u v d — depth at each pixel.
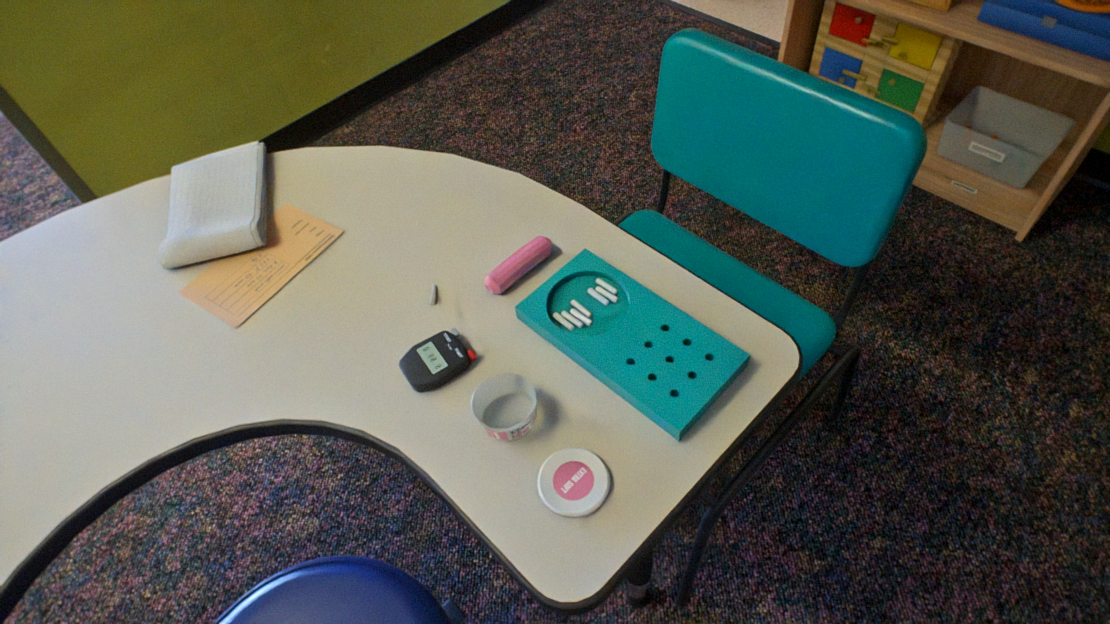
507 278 0.866
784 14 2.615
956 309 1.693
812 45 2.103
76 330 0.899
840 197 1.019
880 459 1.464
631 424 0.746
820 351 1.137
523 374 0.799
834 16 1.937
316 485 1.532
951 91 2.050
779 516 1.405
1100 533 1.333
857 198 1.001
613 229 0.936
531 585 0.649
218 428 0.786
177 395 0.820
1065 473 1.413
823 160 1.008
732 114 1.085
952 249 1.815
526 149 2.225
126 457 0.771
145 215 1.035
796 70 1.005
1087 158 1.898
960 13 1.648
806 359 1.120
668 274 0.878
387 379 0.810
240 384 0.823
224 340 0.868
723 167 1.155
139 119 1.914
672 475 0.706
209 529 1.487
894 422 1.516
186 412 0.803
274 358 0.843
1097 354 1.582
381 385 0.805
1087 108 1.813
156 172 2.025
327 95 2.299
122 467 0.764
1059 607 1.258
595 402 0.767
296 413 0.790
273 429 0.791
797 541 1.370
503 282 0.864
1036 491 1.395
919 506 1.395
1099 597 1.263
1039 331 1.634
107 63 1.785
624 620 1.303
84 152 1.858
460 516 0.701
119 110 1.865
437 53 2.531
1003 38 1.569
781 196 1.098
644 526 0.675
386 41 2.353
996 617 1.256
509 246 0.932
